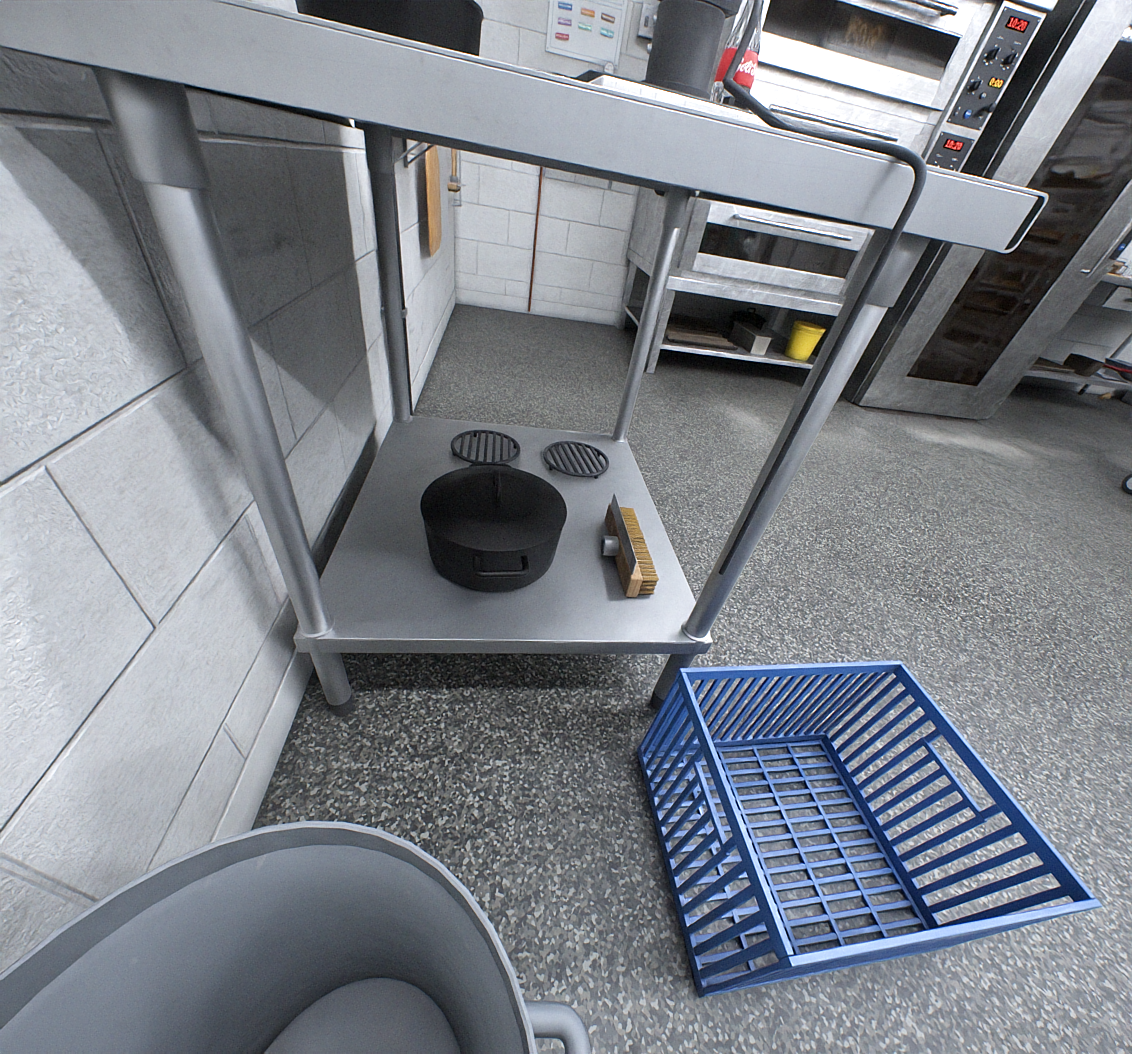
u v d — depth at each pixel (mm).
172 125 315
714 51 399
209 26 260
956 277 2369
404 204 1494
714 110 366
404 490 983
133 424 424
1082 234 2344
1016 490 2164
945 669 1162
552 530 766
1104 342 3996
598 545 939
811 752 911
